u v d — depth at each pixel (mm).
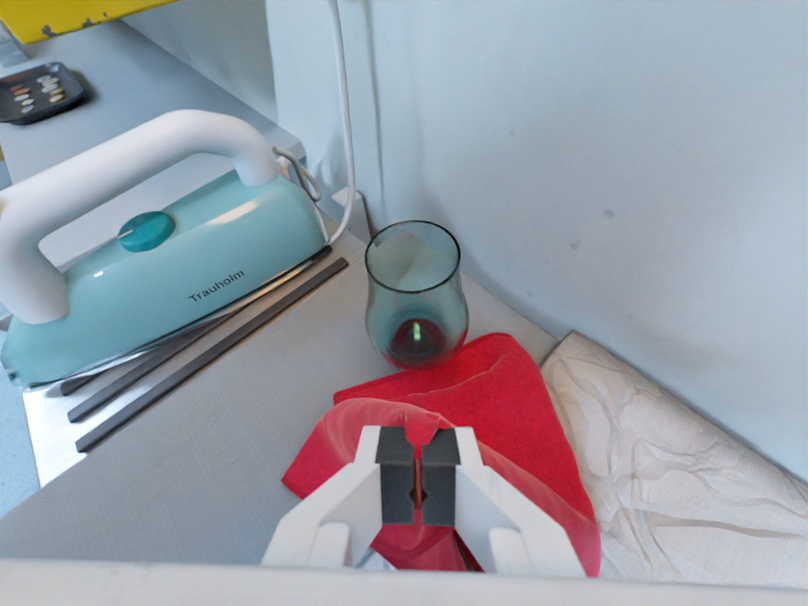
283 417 233
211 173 442
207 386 251
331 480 73
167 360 291
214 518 201
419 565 111
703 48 128
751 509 179
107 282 250
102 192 221
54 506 213
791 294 153
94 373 282
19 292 220
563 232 227
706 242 166
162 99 587
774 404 190
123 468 222
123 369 291
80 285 246
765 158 133
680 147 151
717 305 180
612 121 165
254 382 250
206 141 245
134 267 255
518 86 190
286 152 306
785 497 181
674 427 204
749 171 139
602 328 254
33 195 203
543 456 195
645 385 225
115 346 275
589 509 175
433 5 199
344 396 236
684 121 145
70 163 211
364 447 84
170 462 222
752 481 185
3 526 209
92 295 249
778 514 176
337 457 198
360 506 73
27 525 208
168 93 600
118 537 200
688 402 235
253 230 283
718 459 192
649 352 234
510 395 209
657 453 198
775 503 179
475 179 260
